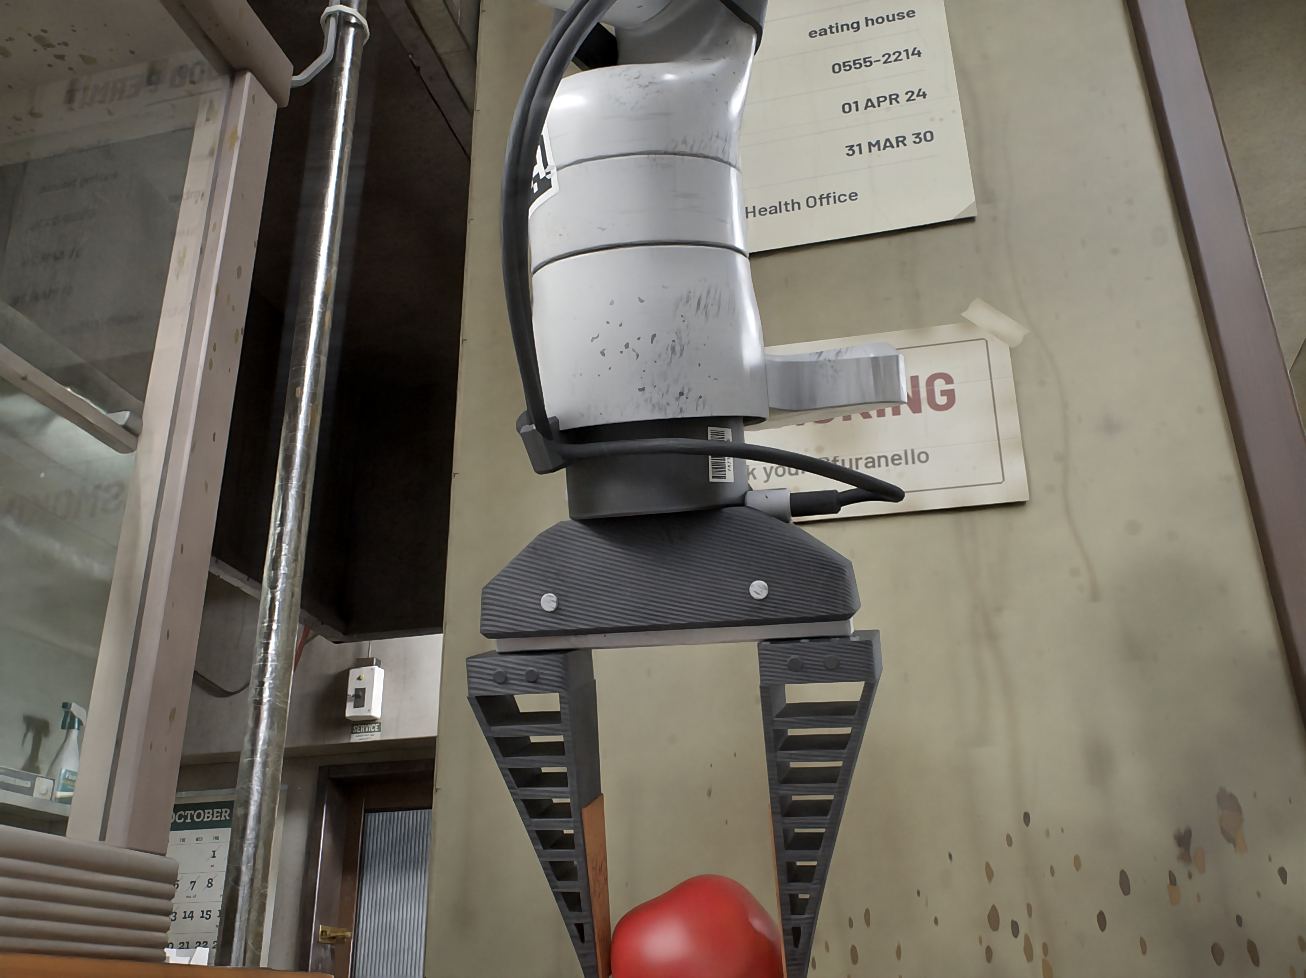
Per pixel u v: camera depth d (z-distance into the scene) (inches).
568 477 14.44
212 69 23.75
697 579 13.97
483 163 33.53
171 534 19.57
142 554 19.55
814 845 14.08
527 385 13.27
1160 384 25.92
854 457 26.92
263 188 23.67
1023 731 23.76
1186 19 28.77
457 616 28.00
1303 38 66.57
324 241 25.59
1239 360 25.03
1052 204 28.39
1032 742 23.63
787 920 14.04
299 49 63.57
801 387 14.71
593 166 13.53
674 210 13.52
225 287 21.91
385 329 89.28
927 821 23.53
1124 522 24.92
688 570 14.00
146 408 19.72
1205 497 24.70
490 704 15.11
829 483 26.81
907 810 23.71
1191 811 22.42
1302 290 89.90
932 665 24.74
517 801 14.80
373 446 95.90
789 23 32.62
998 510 25.71
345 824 133.04
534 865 25.17
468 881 25.39
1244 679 23.11
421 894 128.75
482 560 28.43
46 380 17.72
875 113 30.63
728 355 13.66
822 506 14.08
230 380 21.71
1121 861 22.38
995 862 22.92
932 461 26.40
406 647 129.56
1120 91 29.17
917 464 26.46
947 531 25.81
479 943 24.80
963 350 27.34
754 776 24.75
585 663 15.22
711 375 13.50
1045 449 25.99
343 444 94.22
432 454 94.15
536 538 14.60
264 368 83.87
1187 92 27.95
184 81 24.04
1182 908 21.81
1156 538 24.62
